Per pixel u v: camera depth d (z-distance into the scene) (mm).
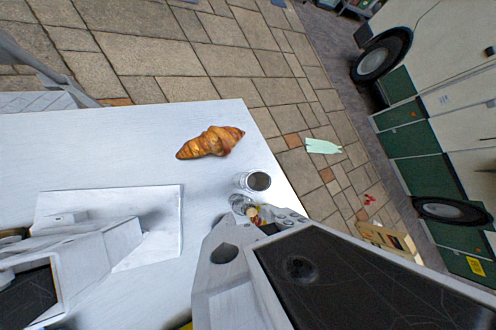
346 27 2647
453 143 1735
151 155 194
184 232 194
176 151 208
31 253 65
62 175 156
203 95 1258
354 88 2381
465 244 2125
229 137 196
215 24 1443
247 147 257
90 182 164
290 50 1859
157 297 171
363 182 2020
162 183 193
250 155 257
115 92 994
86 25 996
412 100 1844
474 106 1490
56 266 65
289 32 1919
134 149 187
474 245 2044
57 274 65
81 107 398
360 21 2962
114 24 1065
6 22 833
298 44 1955
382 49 1910
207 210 211
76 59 937
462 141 1670
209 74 1318
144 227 164
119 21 1083
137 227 132
